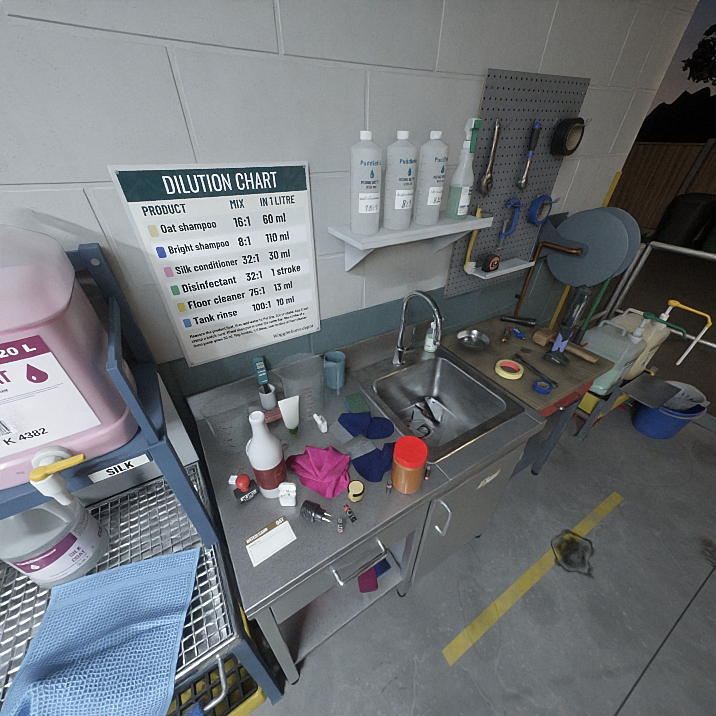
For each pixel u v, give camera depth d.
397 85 0.876
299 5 0.694
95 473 0.601
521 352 1.467
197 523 0.821
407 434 1.038
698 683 1.247
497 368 1.333
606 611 1.409
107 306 0.787
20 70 0.557
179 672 0.696
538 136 1.167
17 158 0.602
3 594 0.812
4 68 0.549
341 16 0.740
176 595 0.802
